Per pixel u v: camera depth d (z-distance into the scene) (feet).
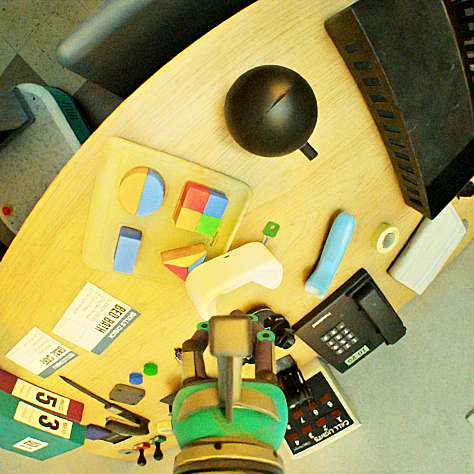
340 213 1.129
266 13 0.698
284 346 1.353
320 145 1.012
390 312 1.364
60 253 0.939
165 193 0.903
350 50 0.814
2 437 1.066
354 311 1.485
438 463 0.988
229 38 0.723
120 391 1.444
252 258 1.027
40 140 1.888
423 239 1.372
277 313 1.457
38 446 1.194
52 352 1.180
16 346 1.094
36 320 1.060
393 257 1.511
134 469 2.268
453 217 1.351
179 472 0.280
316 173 1.074
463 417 1.077
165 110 0.800
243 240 1.148
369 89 0.853
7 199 2.021
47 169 2.041
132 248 0.884
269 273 1.119
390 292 1.707
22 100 1.633
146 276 1.057
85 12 1.907
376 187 1.197
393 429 1.325
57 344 1.161
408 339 1.701
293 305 1.459
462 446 0.965
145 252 1.001
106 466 2.122
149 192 0.805
